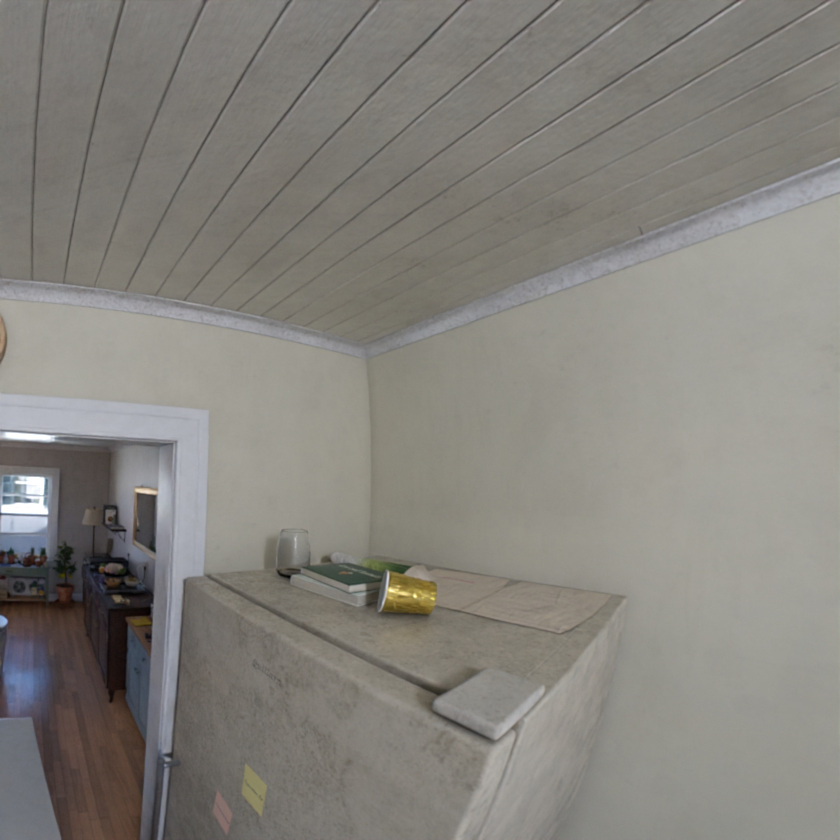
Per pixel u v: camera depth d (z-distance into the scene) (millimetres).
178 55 316
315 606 637
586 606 369
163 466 1088
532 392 634
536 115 237
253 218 634
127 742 2324
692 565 252
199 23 269
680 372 289
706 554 232
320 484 1130
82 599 5231
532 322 619
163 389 1021
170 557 990
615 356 419
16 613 4930
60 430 929
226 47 298
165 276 886
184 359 1044
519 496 662
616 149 209
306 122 393
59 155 496
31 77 346
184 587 978
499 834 195
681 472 289
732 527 197
